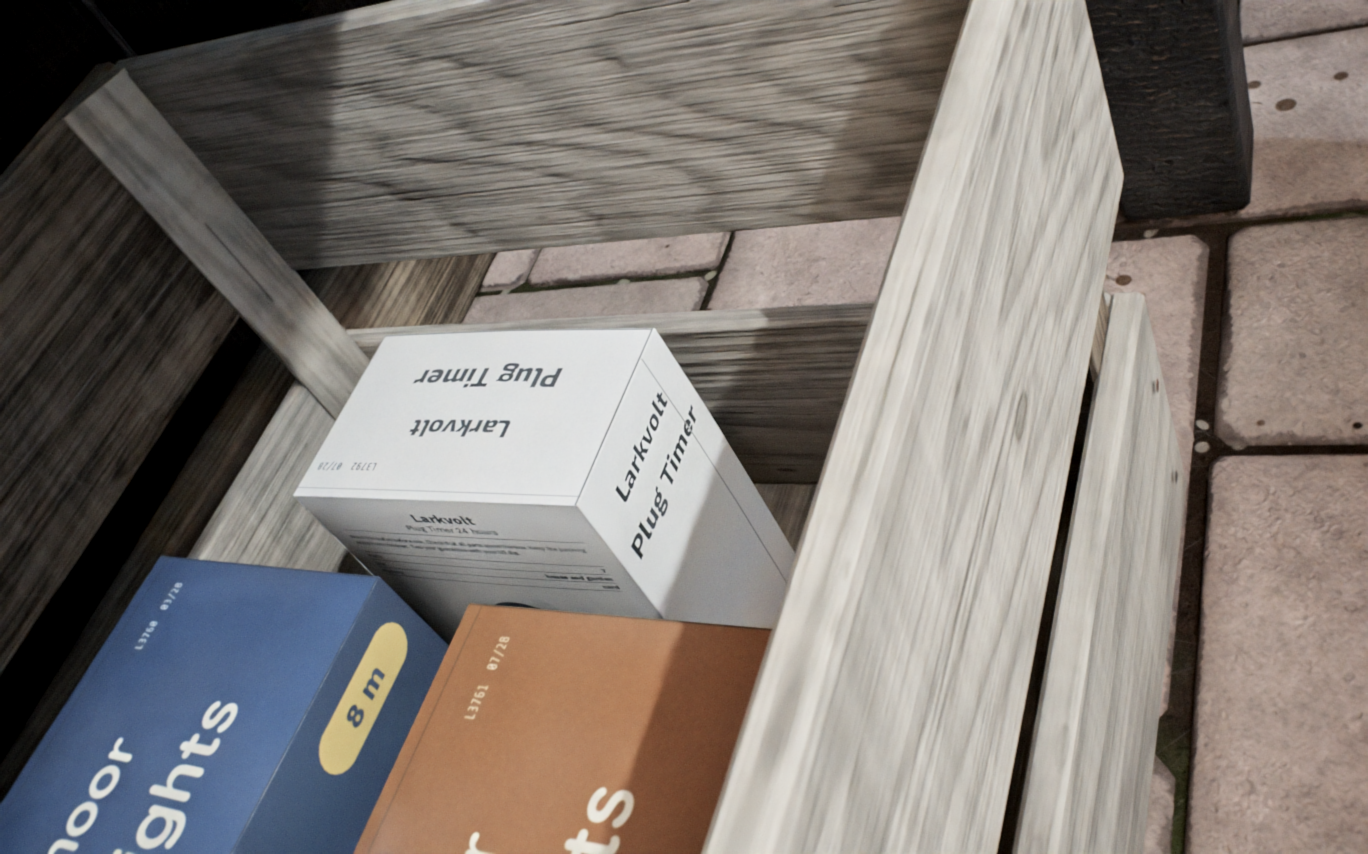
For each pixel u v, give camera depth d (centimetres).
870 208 35.1
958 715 21.3
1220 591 38.9
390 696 33.1
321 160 40.7
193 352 43.7
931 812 20.1
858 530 17.8
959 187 21.5
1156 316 46.7
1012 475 24.0
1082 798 28.7
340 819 31.7
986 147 22.7
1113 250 49.5
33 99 48.2
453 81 36.2
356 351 48.8
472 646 30.0
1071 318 27.9
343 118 38.8
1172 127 45.8
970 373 21.9
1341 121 49.0
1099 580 30.4
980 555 22.3
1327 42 52.0
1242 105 46.3
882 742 18.4
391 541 35.8
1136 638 34.0
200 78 39.4
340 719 31.7
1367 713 35.0
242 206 44.0
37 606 38.8
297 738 30.5
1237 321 45.0
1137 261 48.7
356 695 32.1
